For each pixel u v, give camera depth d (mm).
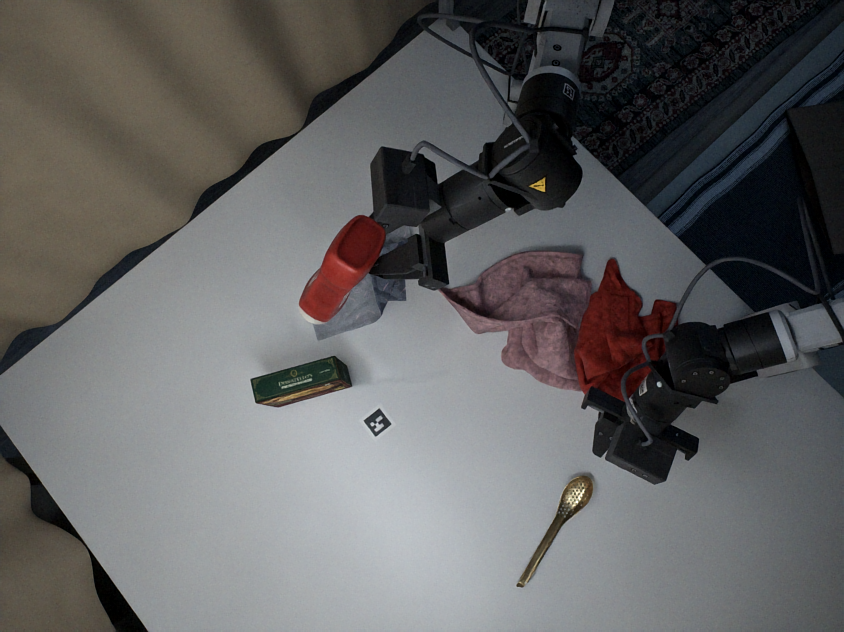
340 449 1031
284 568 1000
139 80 812
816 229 1963
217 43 851
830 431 1002
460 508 1005
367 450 1029
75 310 2029
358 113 1144
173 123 922
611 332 1000
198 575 1005
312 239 1102
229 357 1069
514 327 1023
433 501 1009
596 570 979
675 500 993
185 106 910
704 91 2060
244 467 1033
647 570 975
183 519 1022
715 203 1993
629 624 962
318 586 993
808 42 2080
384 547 999
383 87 1151
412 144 1127
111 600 1829
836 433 1001
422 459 1022
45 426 1061
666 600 966
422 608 980
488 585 982
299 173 1127
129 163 912
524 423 1026
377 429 1035
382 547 1000
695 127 2049
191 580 1004
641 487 999
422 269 663
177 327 1083
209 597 997
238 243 1107
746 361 683
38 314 1035
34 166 787
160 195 1012
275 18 920
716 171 2010
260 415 1048
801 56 2073
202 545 1013
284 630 983
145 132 911
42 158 786
